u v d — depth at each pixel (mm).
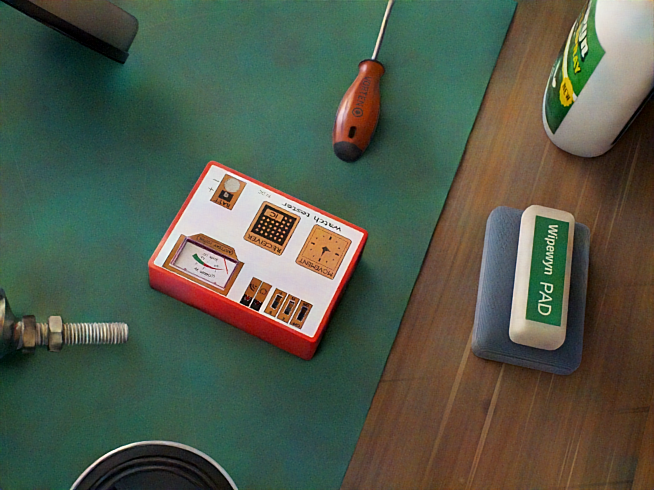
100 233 586
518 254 585
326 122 640
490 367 585
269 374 561
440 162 637
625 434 578
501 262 590
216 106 634
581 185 649
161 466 410
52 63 632
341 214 612
